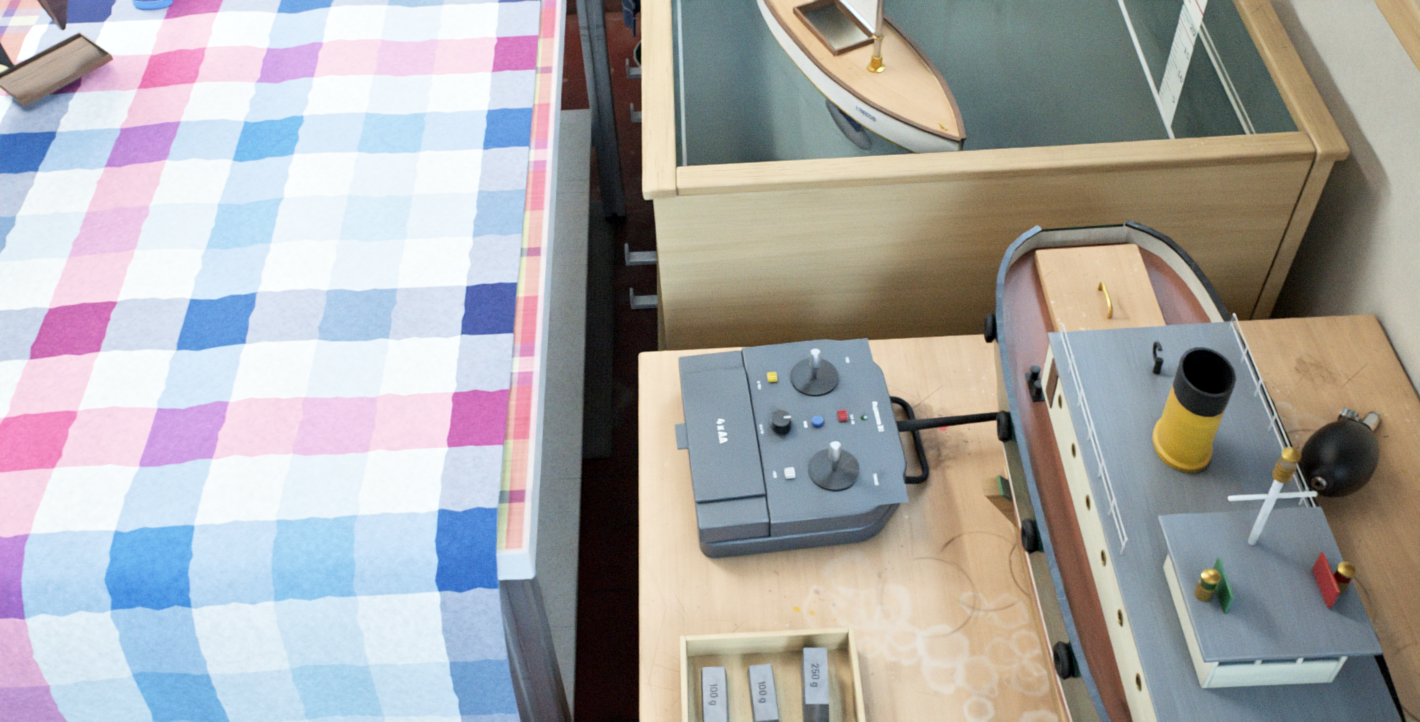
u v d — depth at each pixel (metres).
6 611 0.890
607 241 2.362
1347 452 0.952
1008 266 0.997
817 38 1.305
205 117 1.199
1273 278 1.190
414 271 1.065
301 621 0.895
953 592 0.950
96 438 0.958
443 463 0.930
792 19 1.331
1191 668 0.717
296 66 1.249
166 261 1.079
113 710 0.936
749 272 1.161
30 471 0.939
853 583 0.958
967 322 1.219
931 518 0.992
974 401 1.064
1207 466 0.803
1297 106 1.112
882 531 0.986
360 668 0.916
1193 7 1.329
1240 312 1.222
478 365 0.997
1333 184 1.179
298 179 1.138
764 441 0.995
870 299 1.192
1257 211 1.128
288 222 1.103
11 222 1.123
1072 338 0.876
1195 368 0.787
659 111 1.144
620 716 1.766
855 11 1.266
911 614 0.939
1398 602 0.932
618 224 2.395
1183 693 0.708
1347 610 0.687
